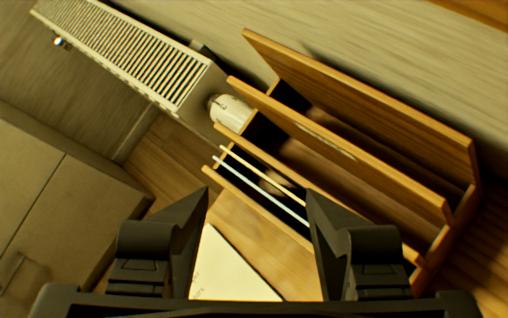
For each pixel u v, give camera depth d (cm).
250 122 57.1
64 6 106.6
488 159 45.3
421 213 46.7
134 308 15.6
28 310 153.3
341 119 56.2
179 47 83.3
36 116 153.4
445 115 43.2
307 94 56.0
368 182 51.6
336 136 44.0
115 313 15.7
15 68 140.7
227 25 65.7
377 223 51.2
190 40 94.6
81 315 15.8
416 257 39.6
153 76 84.3
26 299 150.7
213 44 83.9
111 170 163.4
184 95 79.1
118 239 17.8
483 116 37.5
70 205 147.3
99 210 156.5
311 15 43.1
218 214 61.8
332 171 55.6
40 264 148.8
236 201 61.3
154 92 82.1
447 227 43.1
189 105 79.9
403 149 49.6
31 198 136.0
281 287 54.8
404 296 16.3
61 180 140.8
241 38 67.5
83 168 144.6
